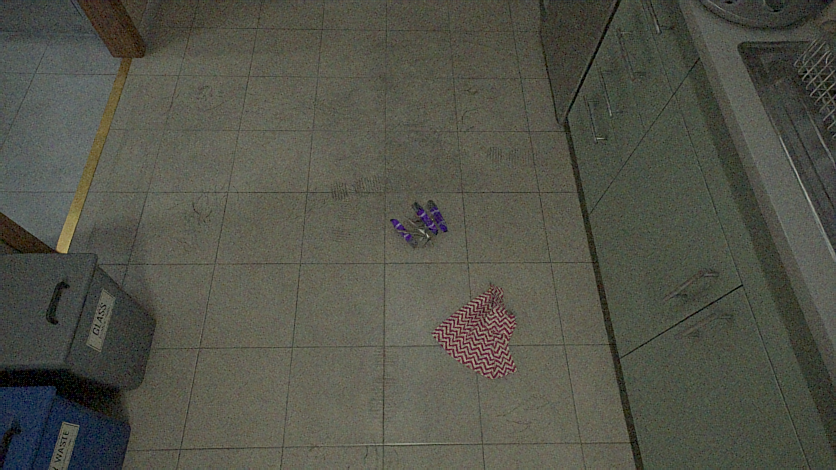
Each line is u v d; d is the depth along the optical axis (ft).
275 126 6.768
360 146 6.645
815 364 2.698
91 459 4.257
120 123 6.724
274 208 6.166
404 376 5.248
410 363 5.313
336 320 5.515
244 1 7.920
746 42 3.450
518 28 7.785
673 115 4.025
